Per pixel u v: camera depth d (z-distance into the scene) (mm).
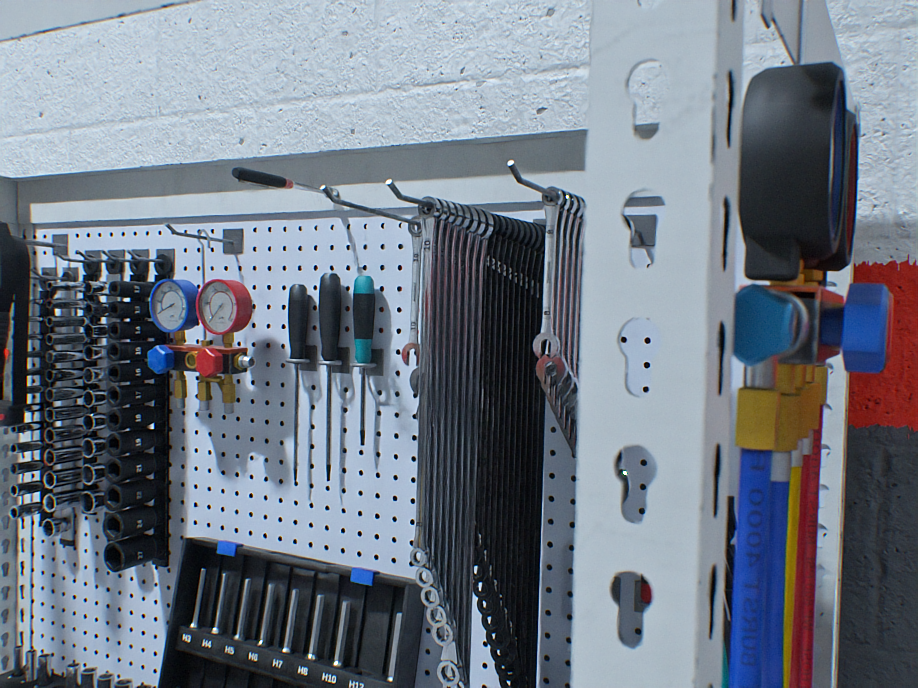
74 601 1308
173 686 1122
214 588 1142
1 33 396
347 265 1051
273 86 1187
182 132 1272
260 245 1116
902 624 827
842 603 852
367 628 1022
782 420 360
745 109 338
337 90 1135
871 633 840
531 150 922
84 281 1253
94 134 1365
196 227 1170
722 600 277
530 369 883
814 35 462
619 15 253
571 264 696
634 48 251
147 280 1218
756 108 334
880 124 827
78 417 1249
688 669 247
